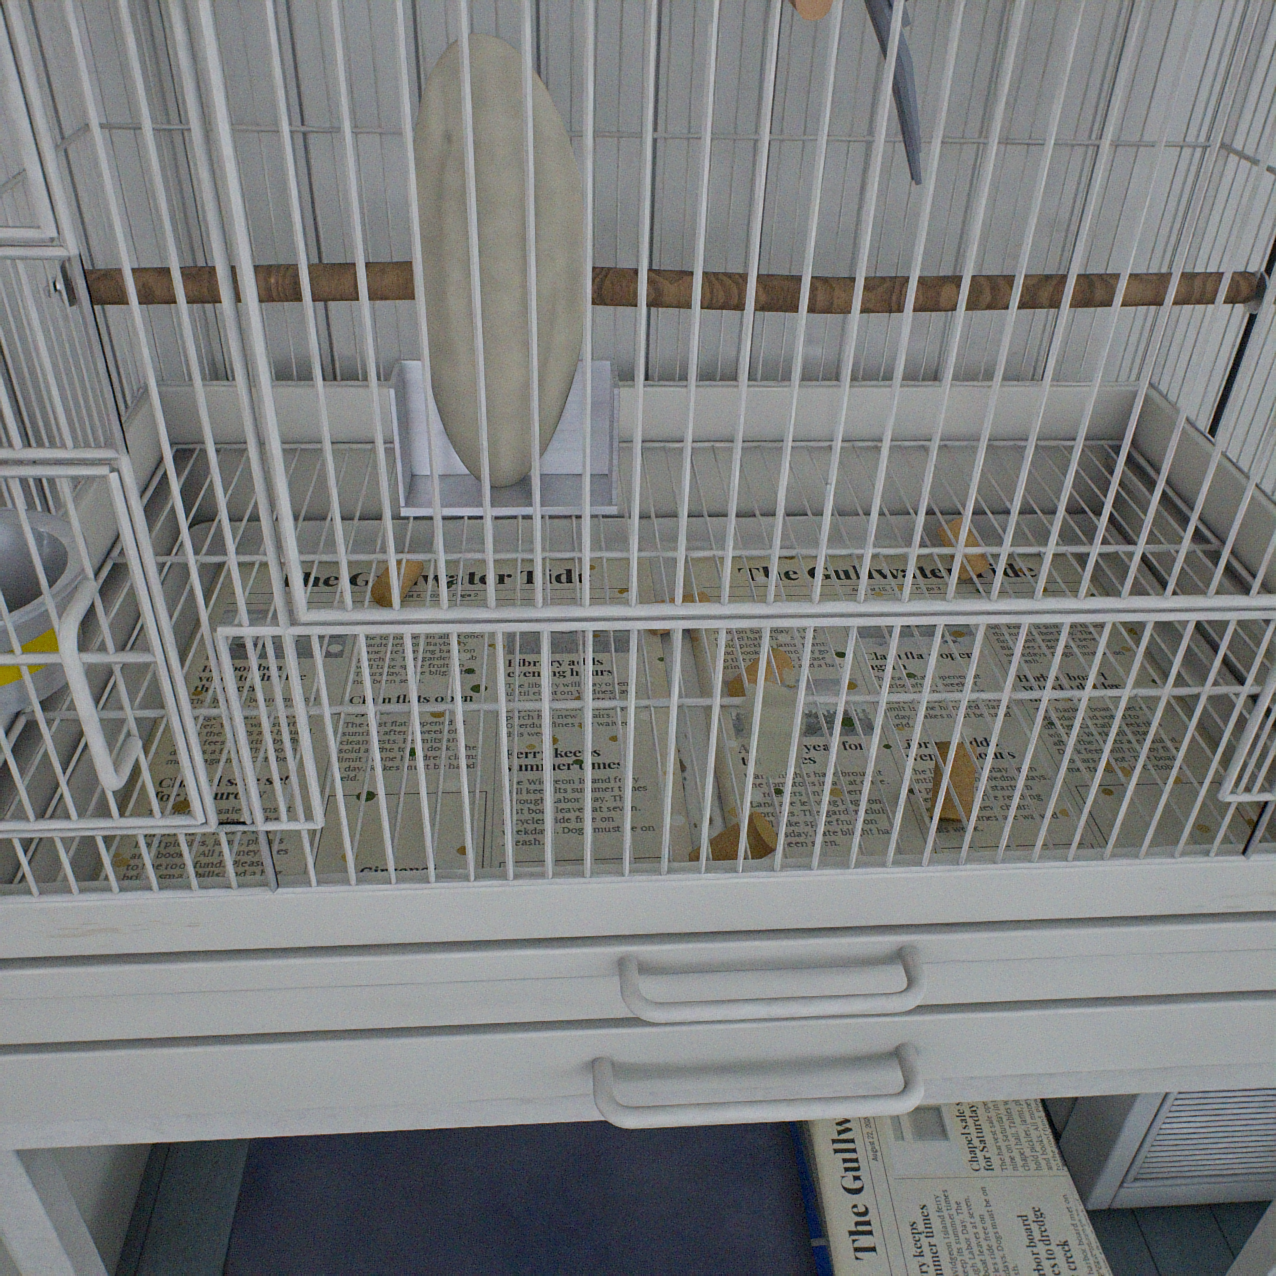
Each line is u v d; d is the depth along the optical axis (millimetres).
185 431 864
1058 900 497
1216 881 498
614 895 475
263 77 798
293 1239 966
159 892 458
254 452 353
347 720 754
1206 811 711
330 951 482
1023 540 964
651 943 491
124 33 288
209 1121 542
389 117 818
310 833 672
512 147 317
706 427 894
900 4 296
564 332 351
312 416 865
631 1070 537
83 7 710
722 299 747
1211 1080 585
